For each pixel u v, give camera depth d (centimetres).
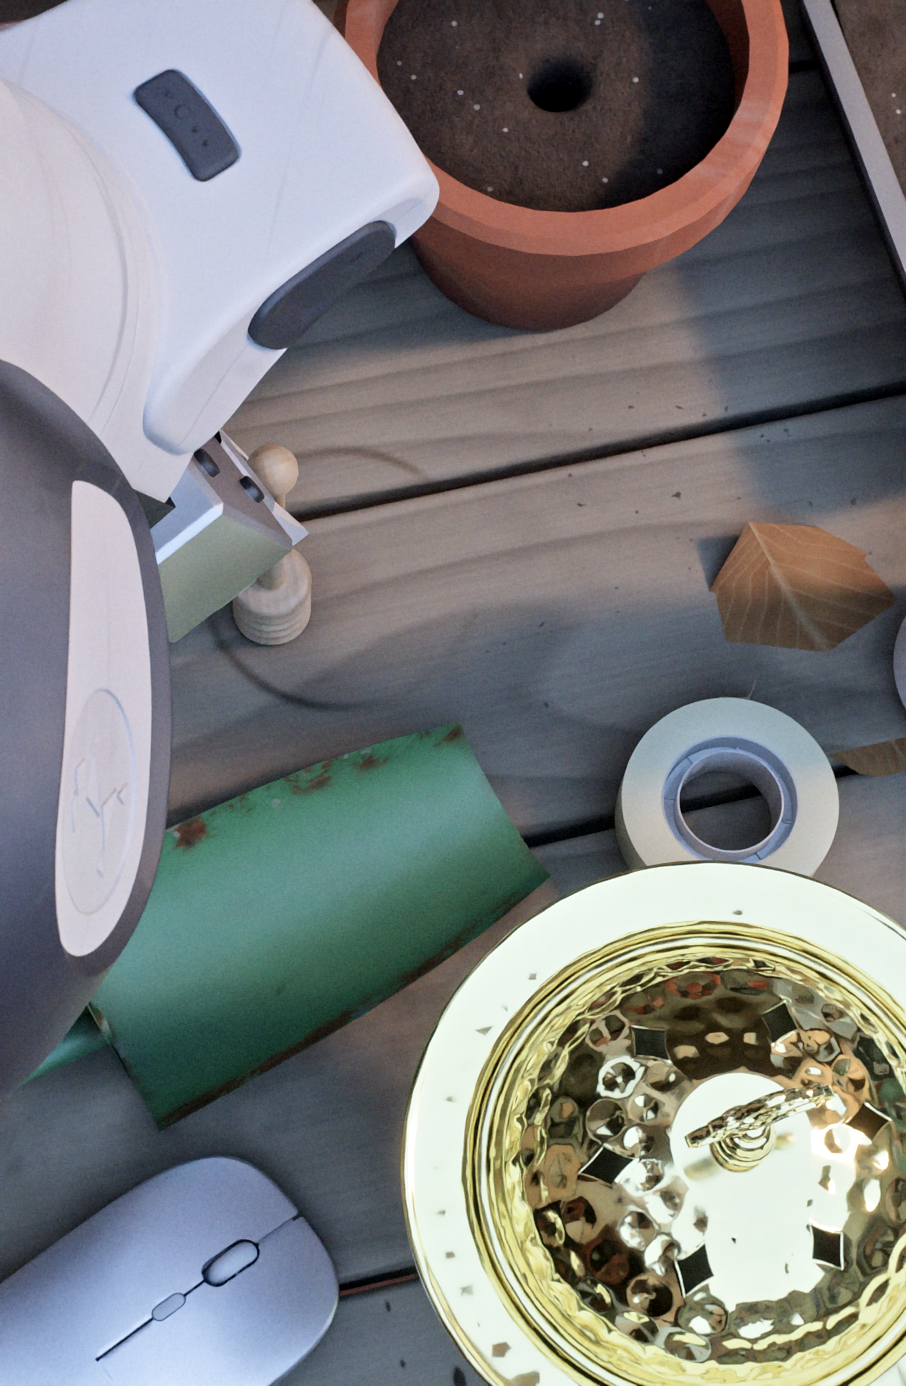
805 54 90.1
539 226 77.1
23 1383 75.8
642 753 81.7
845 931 72.7
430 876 81.7
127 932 48.4
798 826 81.3
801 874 72.9
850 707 84.3
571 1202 67.9
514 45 80.6
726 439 86.4
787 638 84.8
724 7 80.5
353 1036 81.1
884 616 85.1
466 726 83.7
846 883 82.9
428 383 86.5
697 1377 68.7
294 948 81.2
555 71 81.5
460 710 83.8
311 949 81.1
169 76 55.3
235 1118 80.3
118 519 48.4
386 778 81.6
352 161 55.2
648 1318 67.7
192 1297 76.9
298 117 55.3
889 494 86.2
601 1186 67.6
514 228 77.0
